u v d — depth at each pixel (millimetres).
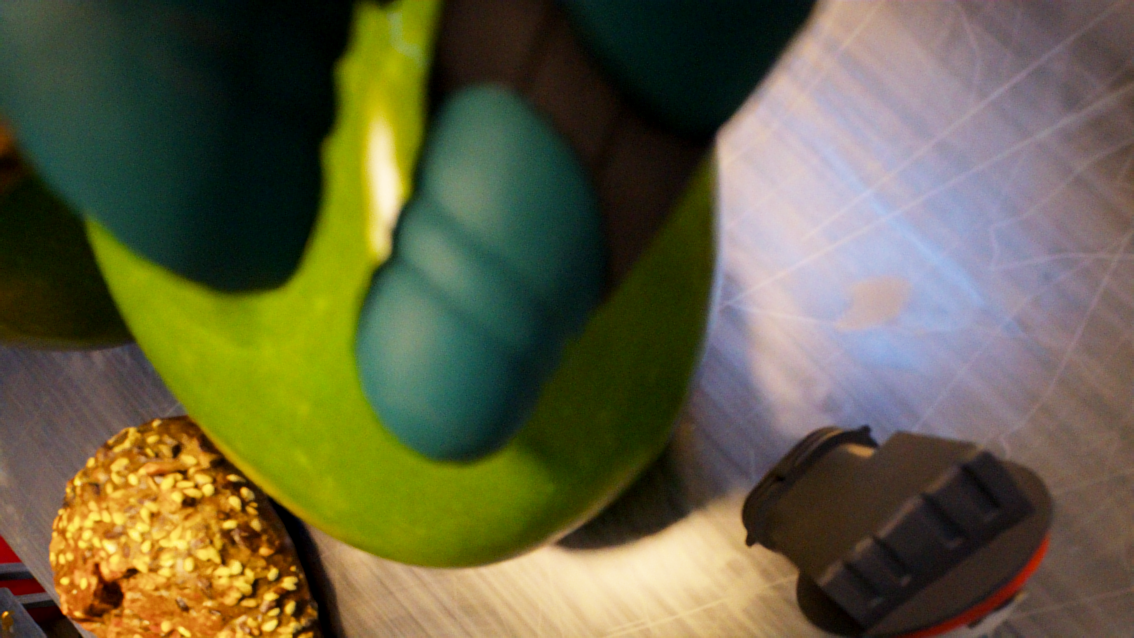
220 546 122
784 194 72
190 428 124
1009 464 55
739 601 94
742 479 87
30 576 1385
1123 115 57
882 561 54
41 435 191
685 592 98
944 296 68
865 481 58
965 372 70
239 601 126
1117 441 66
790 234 74
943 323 69
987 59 60
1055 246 63
